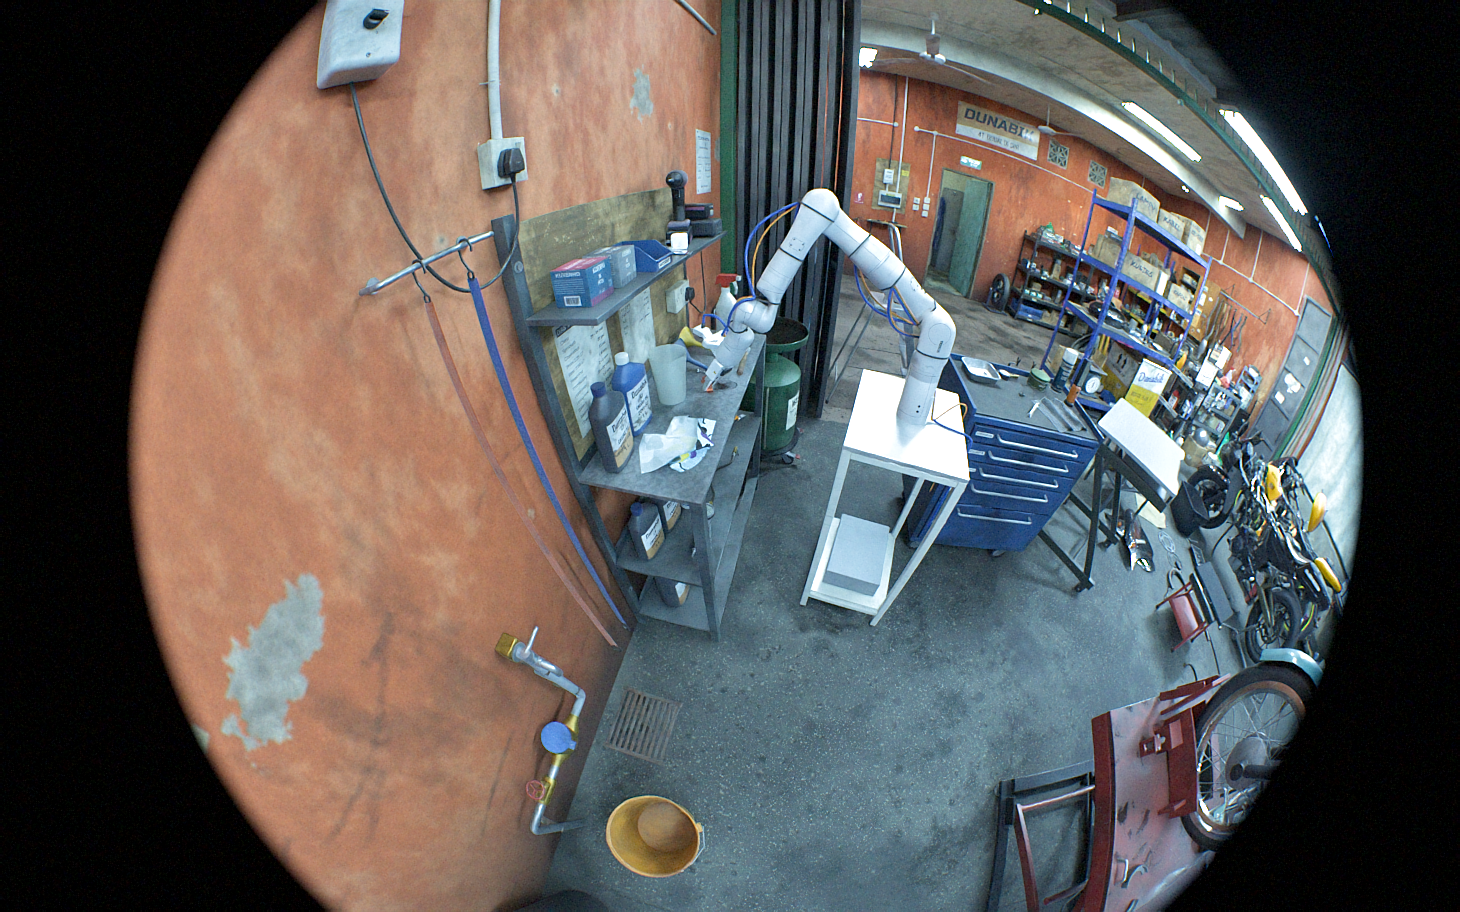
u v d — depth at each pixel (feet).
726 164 5.099
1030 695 3.677
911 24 5.456
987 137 11.203
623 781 3.186
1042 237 12.623
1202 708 0.998
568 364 2.527
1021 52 4.583
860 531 5.126
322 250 0.655
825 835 2.725
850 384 9.621
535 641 2.542
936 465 2.916
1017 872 1.706
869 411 3.463
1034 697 3.637
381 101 0.551
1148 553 4.918
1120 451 4.889
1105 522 5.927
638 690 4.108
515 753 2.092
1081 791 2.138
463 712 1.634
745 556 5.763
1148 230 5.381
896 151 13.174
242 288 0.335
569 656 3.077
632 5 1.632
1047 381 4.207
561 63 1.426
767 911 1.968
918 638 4.637
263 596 0.502
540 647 2.609
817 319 7.226
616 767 3.313
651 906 1.943
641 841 2.574
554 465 2.714
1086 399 8.010
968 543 5.241
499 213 1.592
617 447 2.805
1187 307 8.591
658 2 1.891
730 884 2.261
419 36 0.469
